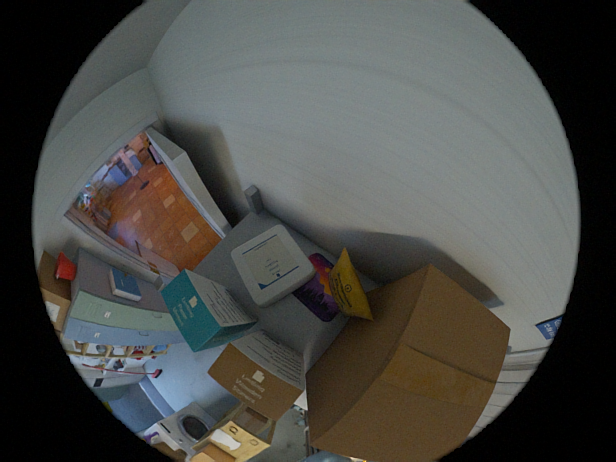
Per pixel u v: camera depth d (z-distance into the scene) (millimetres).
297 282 328
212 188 891
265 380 132
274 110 213
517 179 61
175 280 197
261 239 378
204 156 576
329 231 383
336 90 141
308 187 311
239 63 162
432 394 70
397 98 110
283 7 67
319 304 371
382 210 233
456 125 88
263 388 124
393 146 153
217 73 196
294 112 197
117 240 2062
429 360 100
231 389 117
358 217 282
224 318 198
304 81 150
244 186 518
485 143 75
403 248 258
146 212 2546
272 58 138
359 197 246
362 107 141
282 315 354
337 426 67
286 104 193
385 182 195
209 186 914
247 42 124
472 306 128
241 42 126
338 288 274
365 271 415
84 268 280
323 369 220
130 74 225
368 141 169
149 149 2998
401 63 80
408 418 57
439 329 121
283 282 321
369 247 325
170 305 172
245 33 111
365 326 232
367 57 92
